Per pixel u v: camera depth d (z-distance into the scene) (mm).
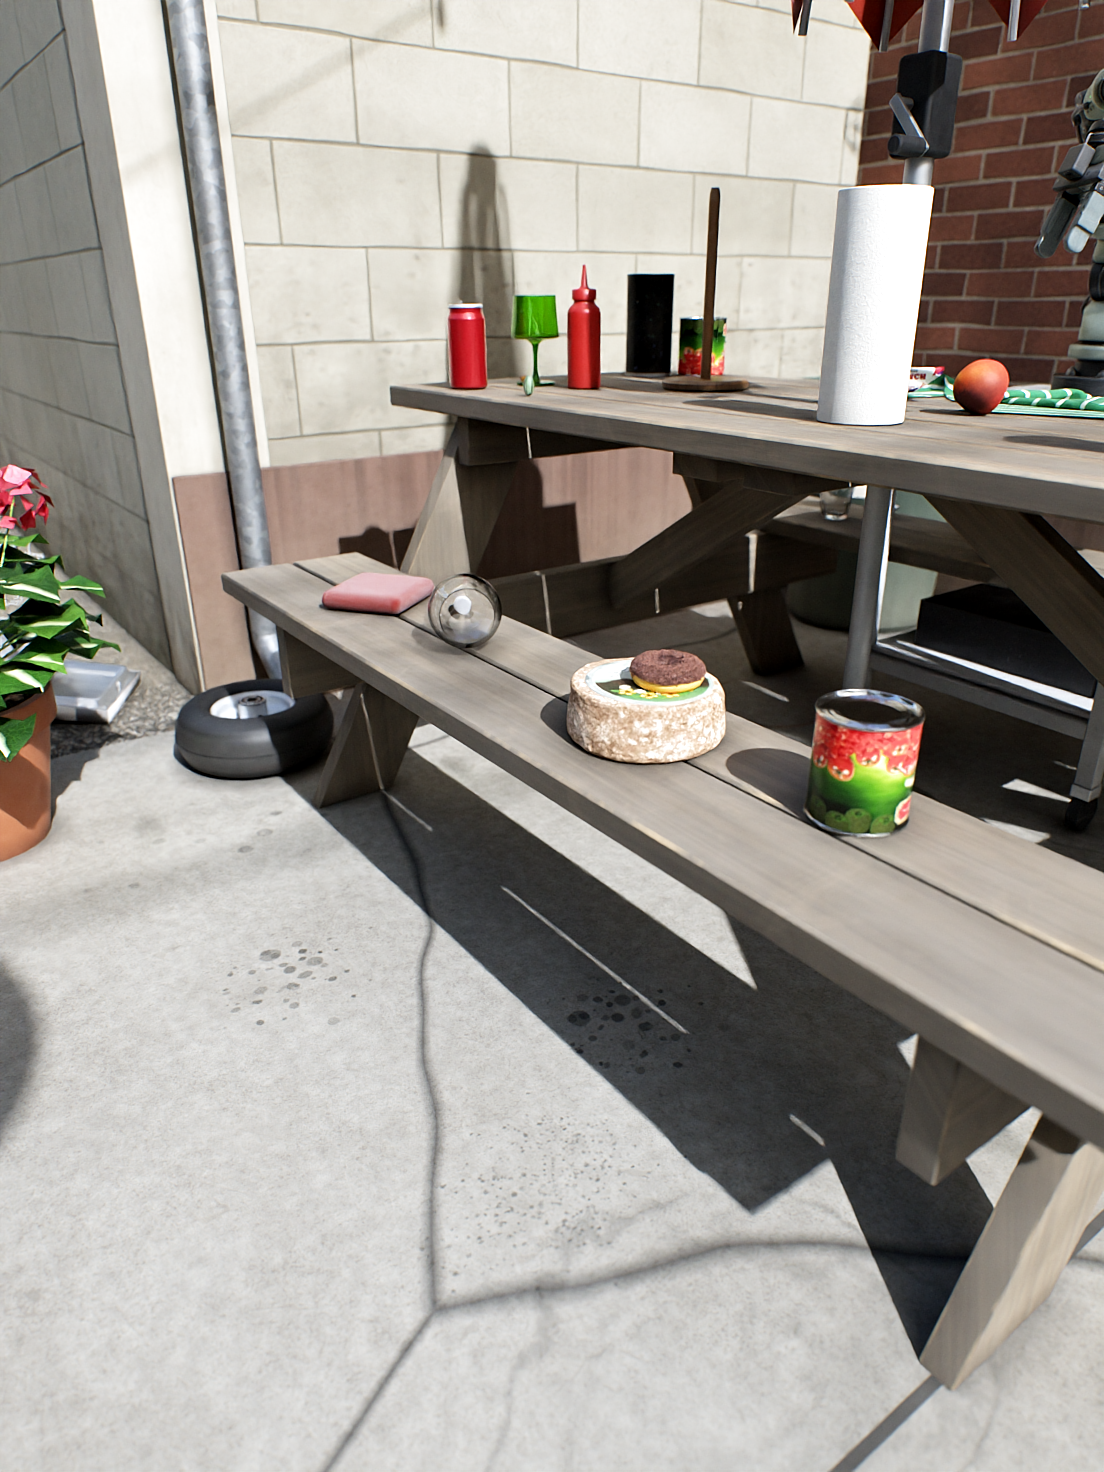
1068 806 1819
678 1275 1011
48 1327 962
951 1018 727
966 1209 1082
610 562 2115
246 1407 892
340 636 1541
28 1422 879
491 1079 1267
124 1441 865
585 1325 963
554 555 2873
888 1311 973
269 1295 993
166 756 2166
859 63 2948
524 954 1508
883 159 3004
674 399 1666
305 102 2107
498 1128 1193
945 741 2215
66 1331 958
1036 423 1341
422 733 2272
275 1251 1039
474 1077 1271
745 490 1741
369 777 1983
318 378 2321
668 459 3003
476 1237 1054
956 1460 847
